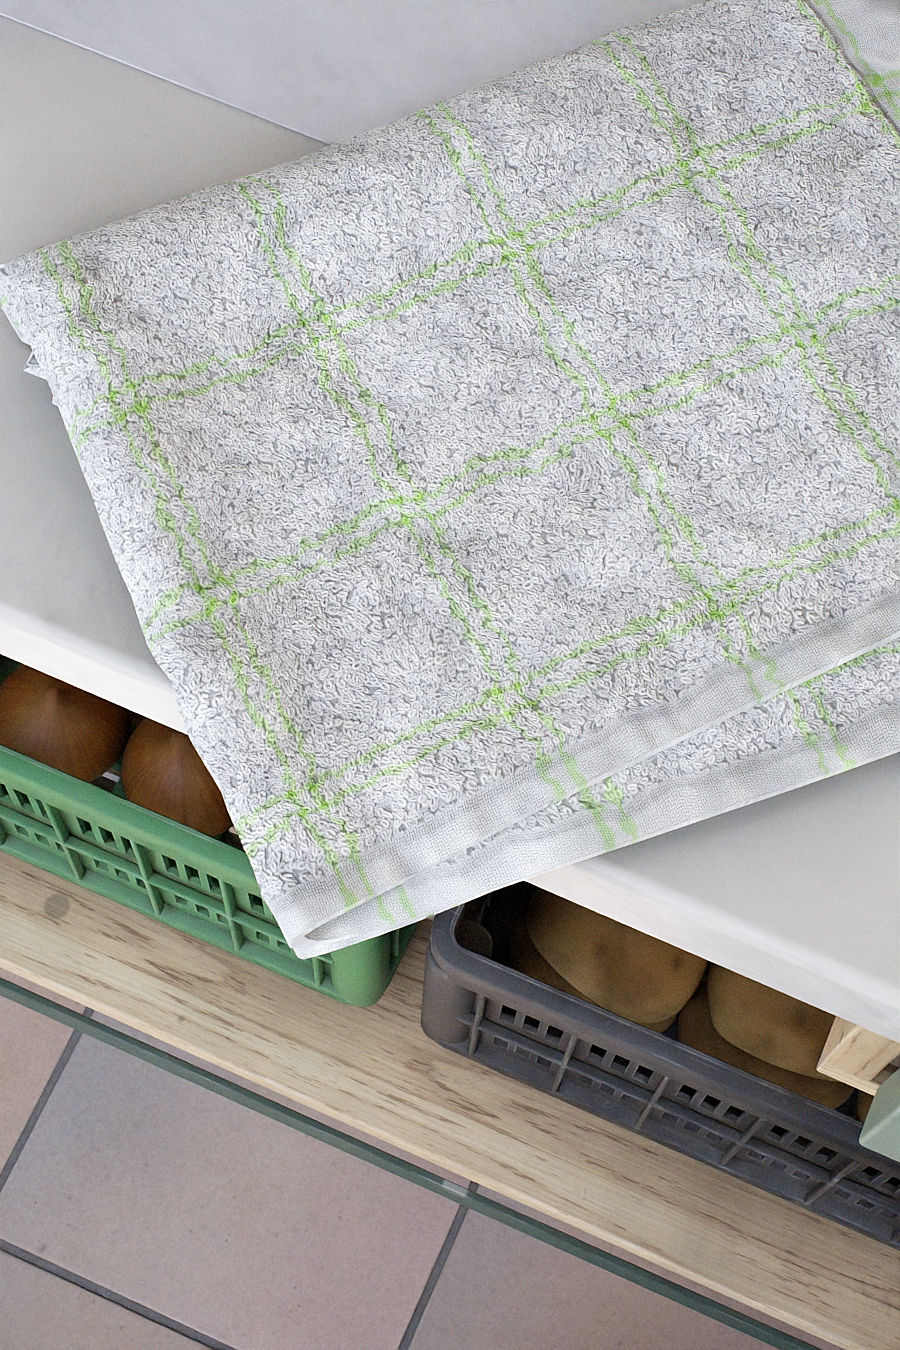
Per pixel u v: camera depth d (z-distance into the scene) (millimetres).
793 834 470
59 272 481
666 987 976
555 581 472
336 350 491
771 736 465
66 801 934
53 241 517
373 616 467
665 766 462
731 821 470
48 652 490
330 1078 1058
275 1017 1068
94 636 481
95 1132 1282
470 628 467
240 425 482
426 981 962
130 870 1006
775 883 466
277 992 1072
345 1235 1265
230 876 929
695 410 489
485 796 454
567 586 472
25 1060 1296
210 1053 1060
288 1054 1061
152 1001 1068
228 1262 1257
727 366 493
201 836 923
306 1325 1246
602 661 466
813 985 470
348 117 532
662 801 459
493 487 480
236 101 532
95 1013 1307
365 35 541
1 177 523
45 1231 1260
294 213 495
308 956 463
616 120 513
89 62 536
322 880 445
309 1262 1259
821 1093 1009
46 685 1050
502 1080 1060
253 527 473
